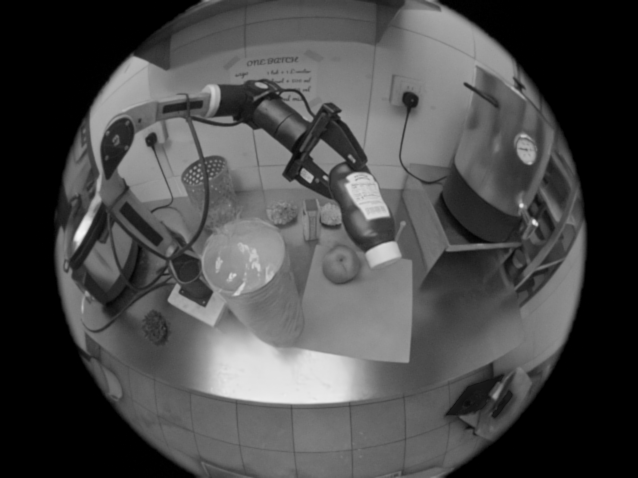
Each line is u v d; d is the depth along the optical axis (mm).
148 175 626
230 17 270
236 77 435
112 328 401
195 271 399
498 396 553
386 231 295
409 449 761
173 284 515
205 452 675
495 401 537
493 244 457
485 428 438
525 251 504
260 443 817
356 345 446
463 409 780
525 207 334
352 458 767
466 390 959
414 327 469
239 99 296
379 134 595
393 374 406
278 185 730
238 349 434
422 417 903
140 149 536
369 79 463
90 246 319
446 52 354
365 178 321
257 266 314
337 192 319
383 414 948
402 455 736
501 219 383
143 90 369
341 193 316
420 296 515
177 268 358
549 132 168
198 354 415
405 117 547
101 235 357
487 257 582
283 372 410
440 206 523
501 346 409
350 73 452
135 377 901
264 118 323
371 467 701
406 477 530
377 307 498
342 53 406
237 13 263
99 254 360
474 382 985
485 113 292
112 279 422
